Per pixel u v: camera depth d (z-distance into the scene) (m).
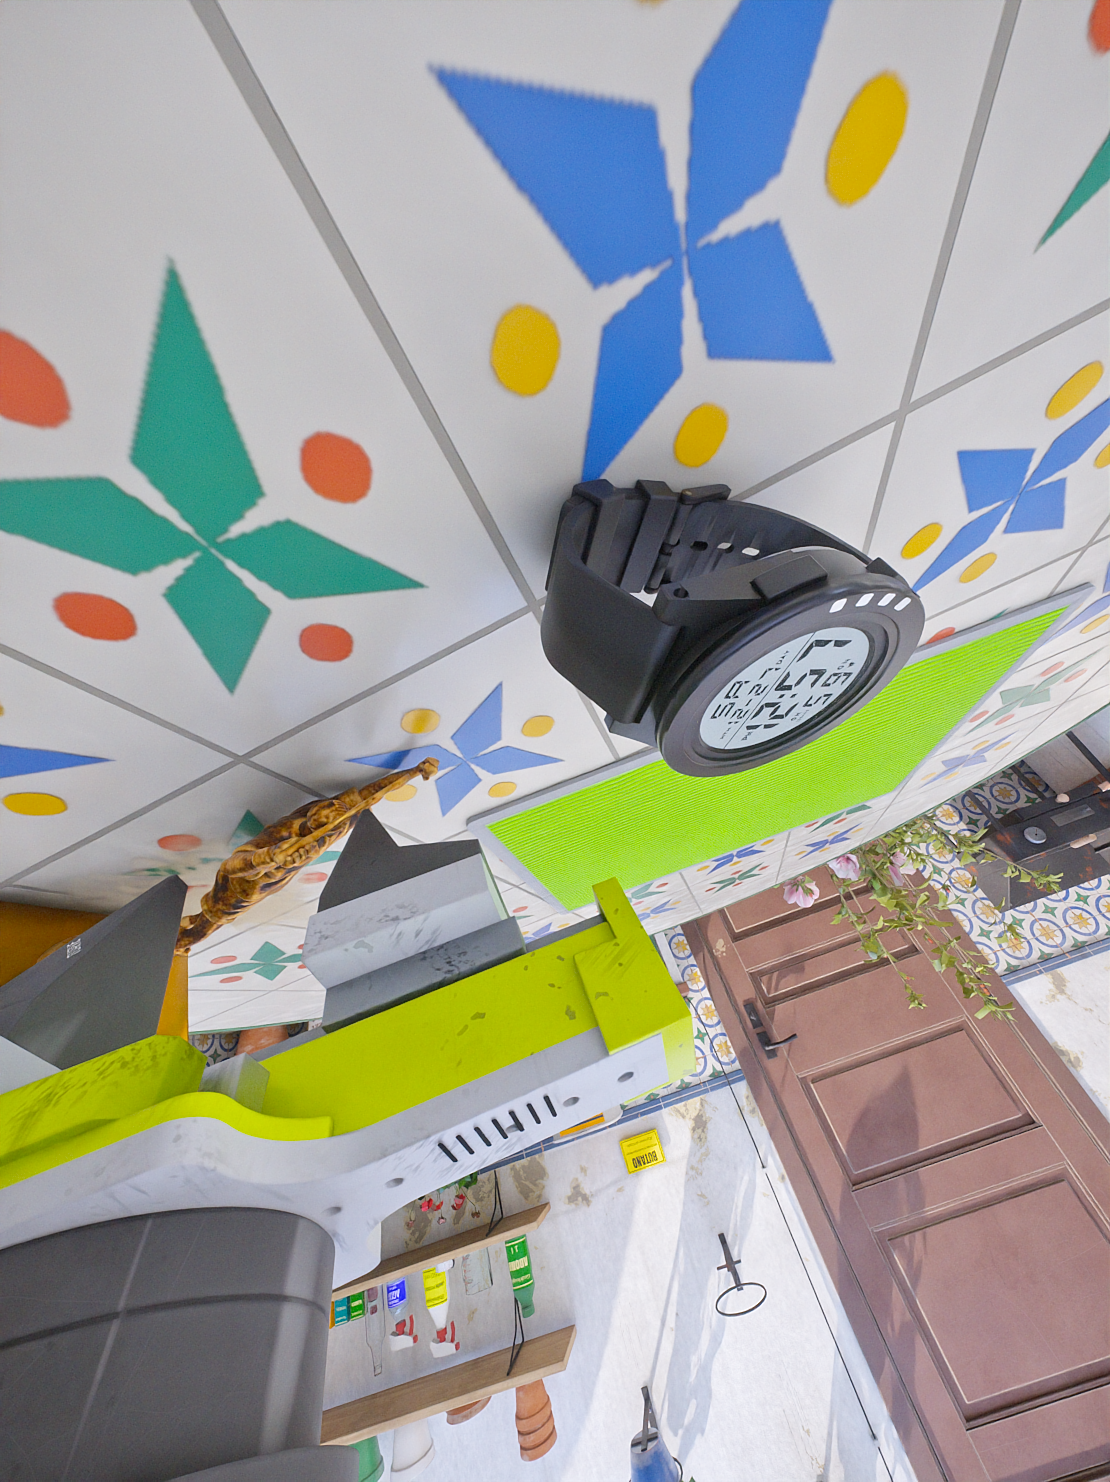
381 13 0.053
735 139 0.068
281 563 0.098
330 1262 0.073
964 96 0.072
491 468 0.095
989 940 1.921
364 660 0.124
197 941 0.155
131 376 0.070
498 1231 1.668
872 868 1.168
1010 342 0.105
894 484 0.129
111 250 0.060
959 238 0.086
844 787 0.334
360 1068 0.080
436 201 0.065
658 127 0.065
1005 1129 1.664
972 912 1.980
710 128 0.066
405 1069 0.078
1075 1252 1.494
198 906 0.203
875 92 0.068
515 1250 1.667
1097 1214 1.526
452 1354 1.672
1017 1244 1.527
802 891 1.487
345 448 0.085
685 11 0.058
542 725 0.171
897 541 0.147
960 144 0.076
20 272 0.060
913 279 0.090
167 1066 0.067
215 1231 0.060
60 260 0.060
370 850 0.121
